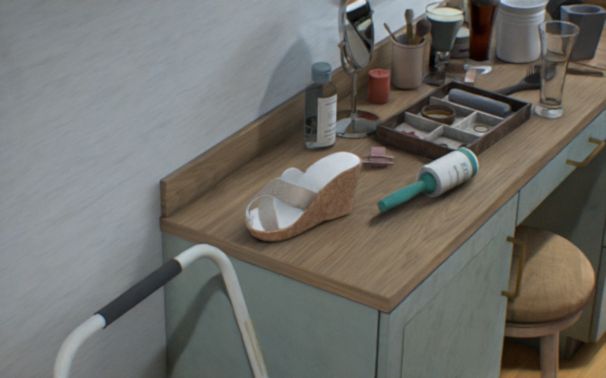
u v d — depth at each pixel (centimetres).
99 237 220.1
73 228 213.5
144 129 222.7
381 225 231.3
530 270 284.0
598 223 313.9
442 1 308.5
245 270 227.0
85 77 205.9
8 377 209.5
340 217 233.5
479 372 258.3
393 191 242.2
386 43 286.6
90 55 205.5
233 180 245.0
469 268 238.3
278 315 226.9
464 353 248.1
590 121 275.8
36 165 201.6
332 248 224.3
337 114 267.4
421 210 236.1
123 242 226.3
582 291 281.8
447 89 277.3
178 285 237.7
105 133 214.0
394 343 218.4
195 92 232.7
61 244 211.9
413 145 254.9
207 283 233.4
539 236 297.3
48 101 200.0
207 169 239.3
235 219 232.4
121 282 229.0
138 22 213.6
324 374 226.4
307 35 260.6
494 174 248.5
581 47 294.1
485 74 289.4
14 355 209.3
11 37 189.4
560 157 265.8
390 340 216.6
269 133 254.6
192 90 231.8
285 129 259.4
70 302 218.1
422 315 225.1
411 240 226.9
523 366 331.9
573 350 334.8
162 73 222.8
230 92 242.3
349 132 260.9
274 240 225.0
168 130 228.8
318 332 223.3
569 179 313.5
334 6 266.6
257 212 230.3
